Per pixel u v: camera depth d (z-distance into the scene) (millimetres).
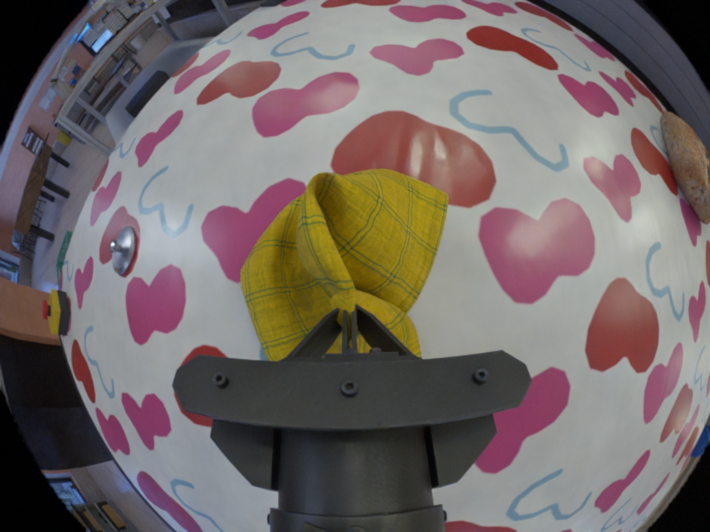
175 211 259
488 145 227
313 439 73
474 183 222
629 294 180
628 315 177
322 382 71
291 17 324
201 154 270
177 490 193
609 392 165
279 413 63
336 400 67
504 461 172
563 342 186
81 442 505
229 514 183
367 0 313
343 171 238
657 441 119
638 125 209
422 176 228
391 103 248
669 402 131
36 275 1607
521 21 271
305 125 255
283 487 65
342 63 271
